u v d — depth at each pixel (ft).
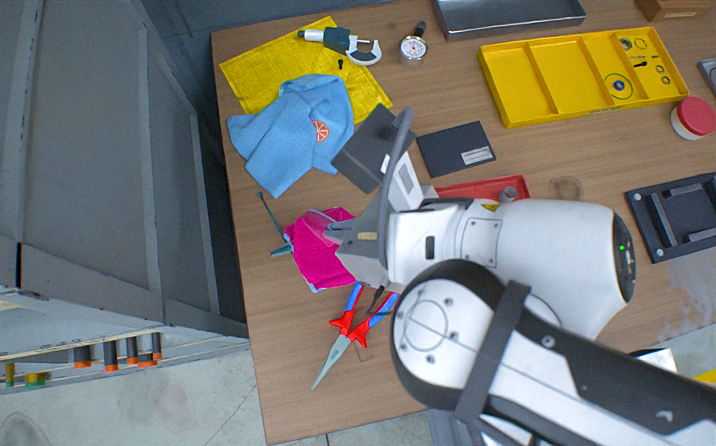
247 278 2.146
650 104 2.492
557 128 2.443
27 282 0.992
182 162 2.762
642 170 2.370
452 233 1.226
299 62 2.552
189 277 2.450
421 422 4.643
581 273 0.968
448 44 2.615
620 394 0.642
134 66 2.176
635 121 2.473
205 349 3.537
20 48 1.161
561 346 0.721
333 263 2.120
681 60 2.638
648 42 2.658
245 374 4.773
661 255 2.162
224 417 4.626
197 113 3.204
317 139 2.383
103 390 4.676
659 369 0.632
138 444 4.507
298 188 2.302
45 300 1.053
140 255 1.845
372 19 2.667
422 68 2.555
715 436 0.546
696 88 2.570
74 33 1.552
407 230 1.187
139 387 4.700
